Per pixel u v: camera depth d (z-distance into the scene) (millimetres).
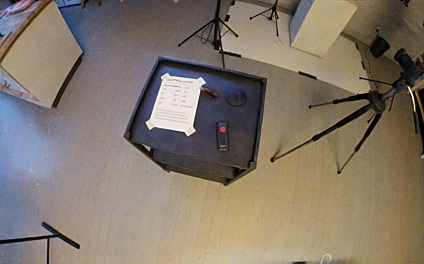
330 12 1347
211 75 701
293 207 1289
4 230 720
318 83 1773
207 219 1200
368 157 1525
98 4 1928
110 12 1920
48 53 1027
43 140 1201
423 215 1310
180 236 1129
